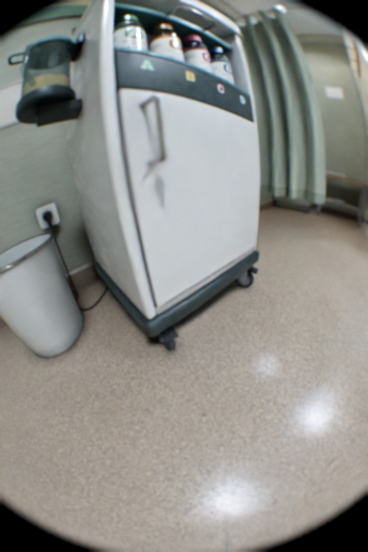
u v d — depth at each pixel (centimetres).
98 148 19.5
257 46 43.1
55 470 11.9
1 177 34.6
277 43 32.8
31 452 13.3
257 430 20.9
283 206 166.7
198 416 25.7
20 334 31.5
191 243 31.6
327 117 96.7
